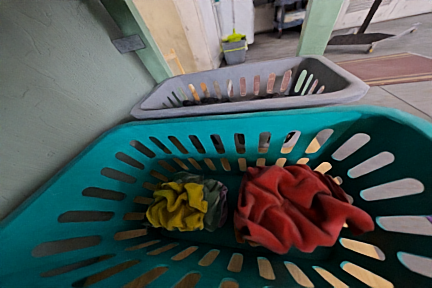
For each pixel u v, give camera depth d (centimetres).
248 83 48.9
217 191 31.3
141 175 33.5
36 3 26.1
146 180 34.6
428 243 13.7
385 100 70.4
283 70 44.0
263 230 17.4
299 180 23.2
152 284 15.0
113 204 26.8
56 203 19.9
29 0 25.3
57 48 28.8
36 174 25.4
